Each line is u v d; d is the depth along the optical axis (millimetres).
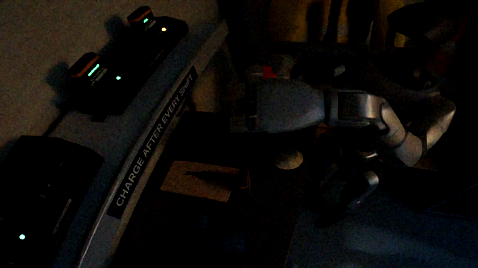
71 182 273
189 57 403
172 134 789
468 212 1119
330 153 976
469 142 922
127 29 469
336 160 1550
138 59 367
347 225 1429
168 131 770
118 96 338
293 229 597
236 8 829
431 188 1232
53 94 368
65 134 364
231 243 545
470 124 921
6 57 269
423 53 377
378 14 553
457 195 989
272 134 731
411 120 549
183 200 678
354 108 286
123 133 340
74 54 376
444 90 826
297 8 614
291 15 647
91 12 367
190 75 380
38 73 327
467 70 694
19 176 303
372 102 283
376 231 1381
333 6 646
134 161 307
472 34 577
